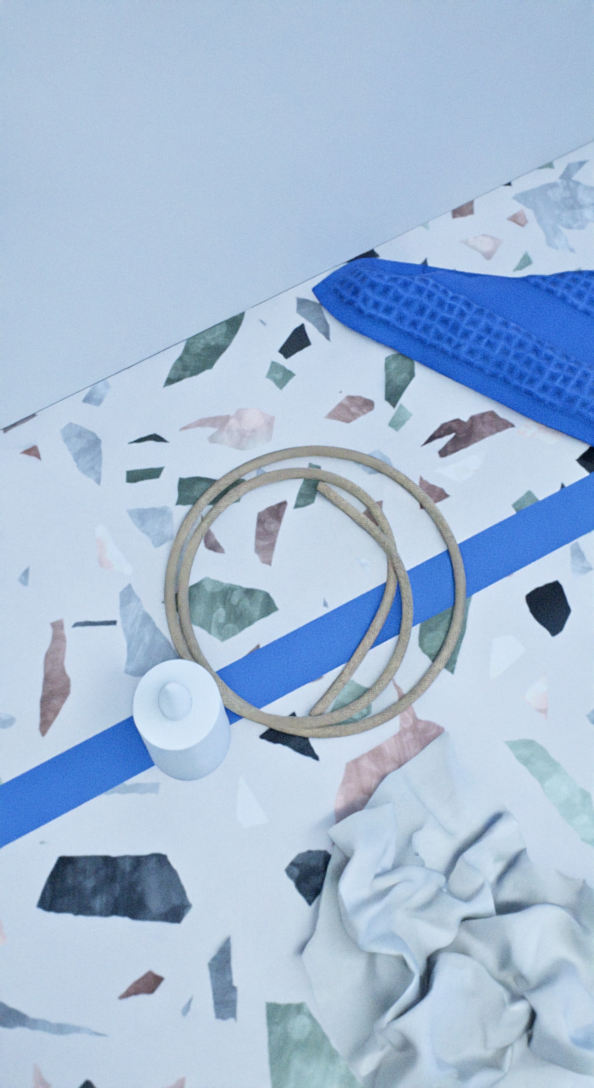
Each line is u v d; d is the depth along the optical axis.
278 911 0.602
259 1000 0.586
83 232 0.610
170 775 0.624
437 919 0.578
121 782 0.629
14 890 0.609
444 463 0.697
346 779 0.627
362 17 0.586
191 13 0.531
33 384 0.692
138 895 0.607
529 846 0.612
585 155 0.781
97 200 0.596
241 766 0.631
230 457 0.702
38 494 0.695
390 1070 0.553
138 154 0.585
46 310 0.645
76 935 0.600
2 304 0.623
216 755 0.614
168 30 0.532
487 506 0.686
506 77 0.683
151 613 0.665
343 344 0.730
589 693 0.642
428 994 0.547
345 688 0.646
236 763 0.632
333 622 0.660
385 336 0.722
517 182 0.774
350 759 0.631
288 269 0.728
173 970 0.592
